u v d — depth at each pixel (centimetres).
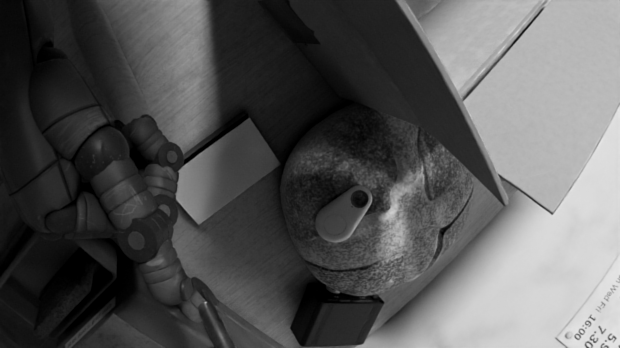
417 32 11.3
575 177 17.6
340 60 26.7
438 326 46.7
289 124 34.7
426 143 31.4
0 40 10.1
